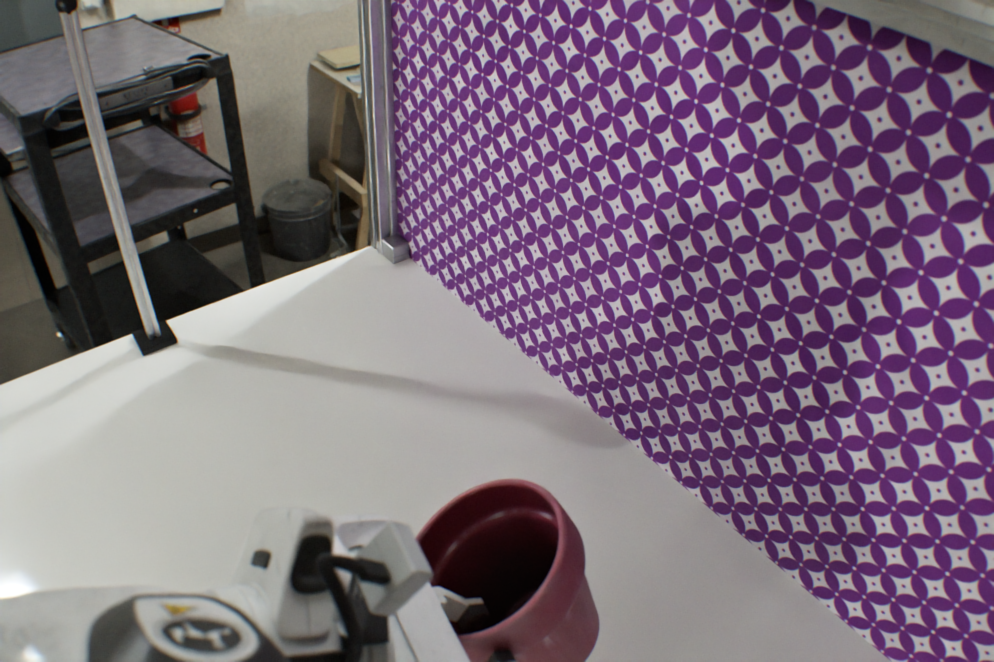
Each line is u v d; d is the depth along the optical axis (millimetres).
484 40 944
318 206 2821
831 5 520
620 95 791
